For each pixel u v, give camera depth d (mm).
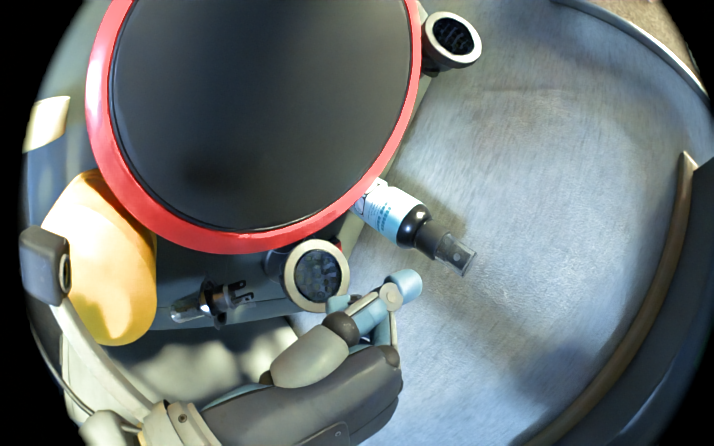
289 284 156
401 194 180
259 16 67
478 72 209
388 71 137
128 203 61
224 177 97
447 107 233
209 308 139
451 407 193
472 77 214
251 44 73
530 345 157
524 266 174
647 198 89
